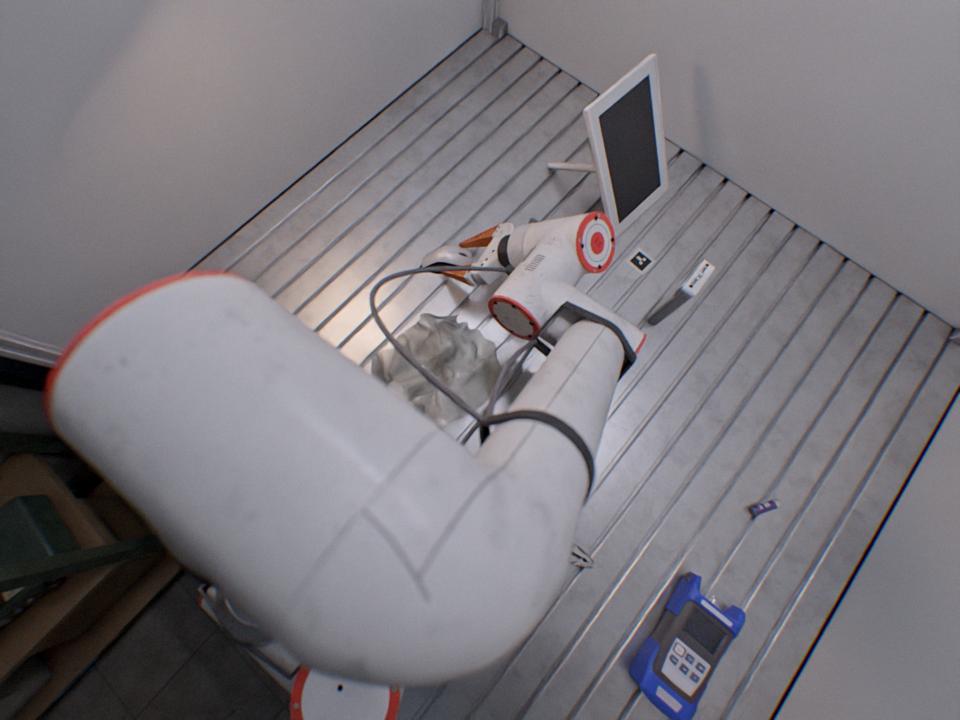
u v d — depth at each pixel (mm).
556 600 669
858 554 681
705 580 669
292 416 166
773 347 782
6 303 614
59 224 599
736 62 720
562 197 874
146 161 632
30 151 521
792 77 681
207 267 824
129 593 1269
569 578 680
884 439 734
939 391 759
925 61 566
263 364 177
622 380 762
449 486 171
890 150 663
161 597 1372
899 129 637
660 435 734
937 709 476
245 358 176
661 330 790
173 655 1326
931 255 731
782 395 756
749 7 653
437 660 157
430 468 172
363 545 149
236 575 155
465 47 992
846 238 810
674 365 771
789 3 618
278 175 838
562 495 228
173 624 1350
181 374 167
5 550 901
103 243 664
